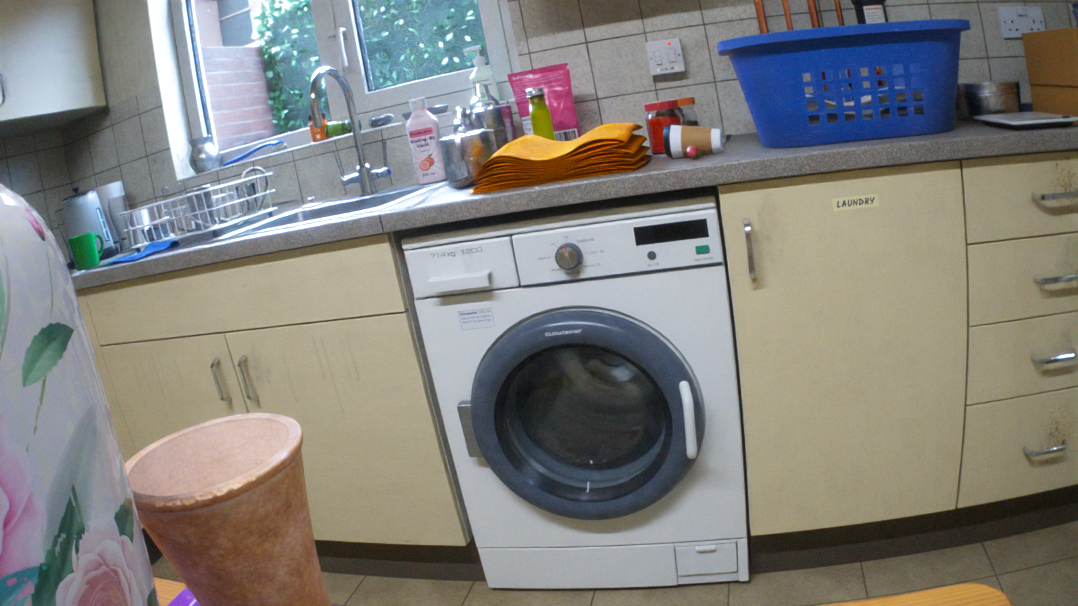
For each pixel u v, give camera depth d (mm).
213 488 298
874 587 1299
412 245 1387
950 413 1202
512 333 1359
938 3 1496
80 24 1984
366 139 1977
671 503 1412
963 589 330
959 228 1110
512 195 1277
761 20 1560
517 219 1355
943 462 1230
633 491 1379
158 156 2173
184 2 2140
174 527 297
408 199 1534
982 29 1480
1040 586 1098
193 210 1728
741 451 1345
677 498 1406
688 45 1700
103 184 2270
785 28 1626
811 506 1324
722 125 1737
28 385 168
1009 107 1244
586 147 1268
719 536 1408
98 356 1698
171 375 1637
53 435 175
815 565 1424
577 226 1303
